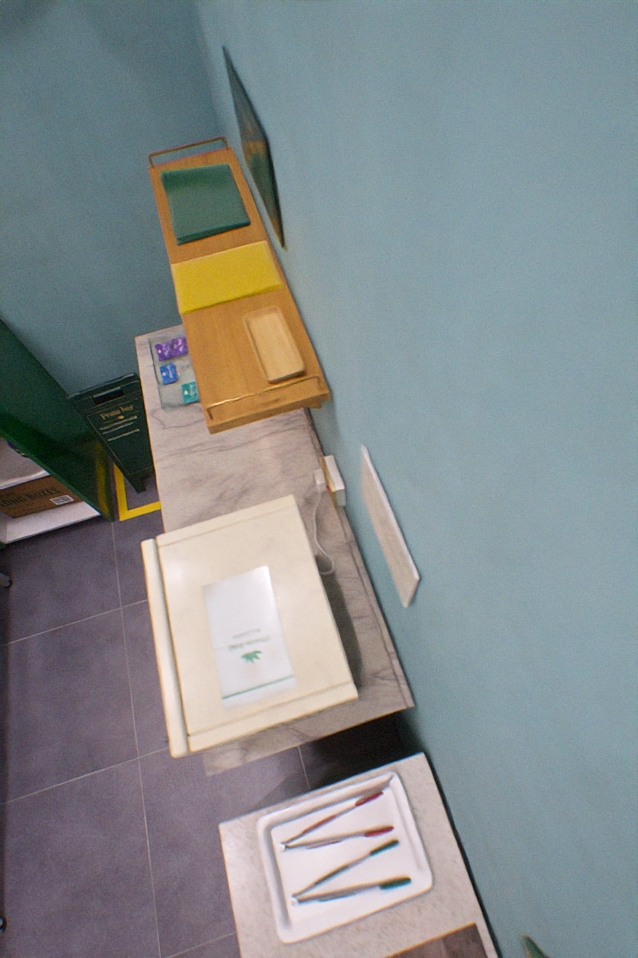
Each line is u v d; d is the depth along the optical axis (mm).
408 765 918
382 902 814
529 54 147
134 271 1664
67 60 1144
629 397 150
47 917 1519
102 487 2124
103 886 1546
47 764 1718
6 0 1027
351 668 996
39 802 1665
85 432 2117
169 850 1578
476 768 548
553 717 285
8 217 1395
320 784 1060
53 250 1516
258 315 819
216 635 728
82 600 1992
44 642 1922
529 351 196
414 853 849
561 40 134
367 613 1046
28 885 1560
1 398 1507
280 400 744
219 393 759
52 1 1052
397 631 865
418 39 205
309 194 496
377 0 230
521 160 165
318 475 989
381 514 613
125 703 1797
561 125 143
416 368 338
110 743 1737
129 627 1928
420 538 481
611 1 116
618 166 128
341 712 959
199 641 727
